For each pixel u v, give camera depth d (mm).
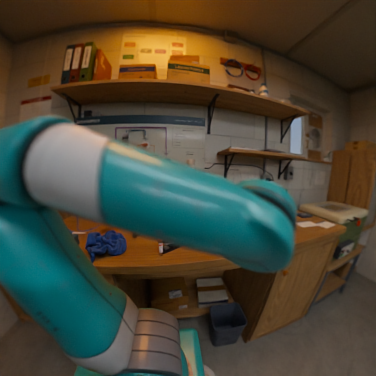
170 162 83
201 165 767
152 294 762
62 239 98
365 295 708
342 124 1072
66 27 508
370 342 370
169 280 897
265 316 555
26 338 423
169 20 622
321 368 370
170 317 166
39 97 591
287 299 570
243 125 879
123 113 733
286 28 581
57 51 550
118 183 64
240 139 893
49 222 92
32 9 300
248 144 910
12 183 50
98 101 663
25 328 477
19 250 63
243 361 521
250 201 83
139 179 67
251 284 661
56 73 586
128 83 535
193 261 384
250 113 872
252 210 79
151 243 478
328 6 340
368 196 773
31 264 67
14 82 516
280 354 519
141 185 67
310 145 1118
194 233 74
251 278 667
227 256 89
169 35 674
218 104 775
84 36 567
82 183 60
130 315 133
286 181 1029
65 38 539
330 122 1051
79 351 69
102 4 436
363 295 717
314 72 894
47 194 59
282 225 75
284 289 540
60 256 89
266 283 543
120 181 65
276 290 519
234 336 606
